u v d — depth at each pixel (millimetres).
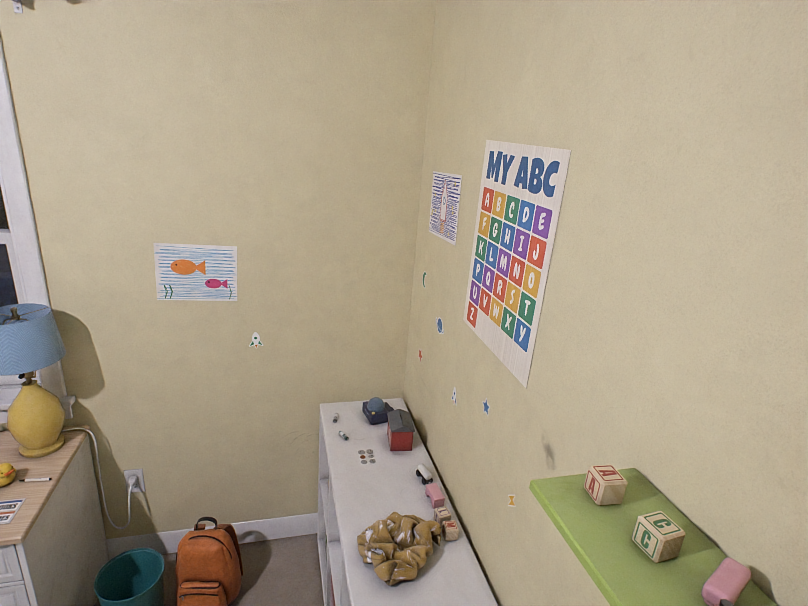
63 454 1677
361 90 1691
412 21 1654
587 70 863
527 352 1083
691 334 656
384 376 2112
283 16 1558
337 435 1818
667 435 699
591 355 865
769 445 554
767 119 550
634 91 752
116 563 1815
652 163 718
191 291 1786
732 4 590
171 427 1954
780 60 535
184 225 1703
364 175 1794
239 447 2060
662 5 696
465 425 1453
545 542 1025
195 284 1780
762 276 559
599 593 854
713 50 616
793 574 530
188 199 1677
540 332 1031
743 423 584
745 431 582
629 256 768
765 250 555
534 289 1049
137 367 1836
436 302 1698
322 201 1790
